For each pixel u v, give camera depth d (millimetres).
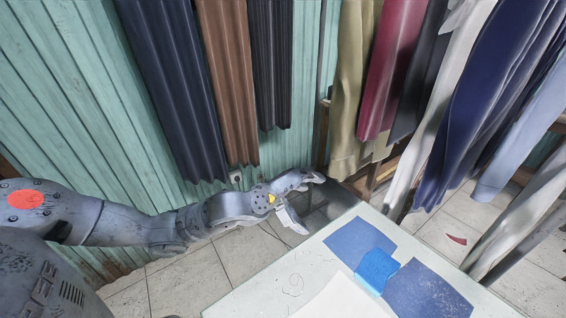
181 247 344
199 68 850
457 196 1767
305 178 438
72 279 235
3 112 682
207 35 799
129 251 1169
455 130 437
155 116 940
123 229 303
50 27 660
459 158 468
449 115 437
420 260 528
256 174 1497
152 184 1083
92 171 893
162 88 793
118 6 642
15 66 649
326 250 553
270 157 1489
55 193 257
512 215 443
